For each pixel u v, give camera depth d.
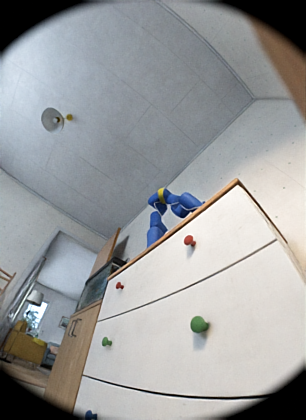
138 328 0.417
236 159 1.262
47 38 1.286
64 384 0.592
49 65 1.479
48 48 1.357
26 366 2.310
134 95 1.697
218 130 1.856
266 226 0.292
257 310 0.217
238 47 0.991
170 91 1.645
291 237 0.586
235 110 1.689
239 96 1.588
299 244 0.541
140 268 0.627
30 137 2.043
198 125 1.848
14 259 1.810
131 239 2.264
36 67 1.481
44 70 1.511
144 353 0.339
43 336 4.114
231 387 0.168
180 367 0.250
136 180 2.377
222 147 1.593
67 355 0.777
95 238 2.984
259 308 0.217
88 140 2.055
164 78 1.564
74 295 5.291
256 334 0.195
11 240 1.918
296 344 0.146
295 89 0.056
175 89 1.627
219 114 1.741
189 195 0.821
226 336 0.229
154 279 0.506
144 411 0.227
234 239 0.344
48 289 5.183
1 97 1.673
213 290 0.311
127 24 1.233
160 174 2.290
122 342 0.429
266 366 0.156
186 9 0.957
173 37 1.296
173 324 0.335
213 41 1.173
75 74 1.558
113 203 2.663
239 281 0.276
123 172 2.314
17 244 1.950
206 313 0.289
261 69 1.016
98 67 1.515
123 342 0.426
